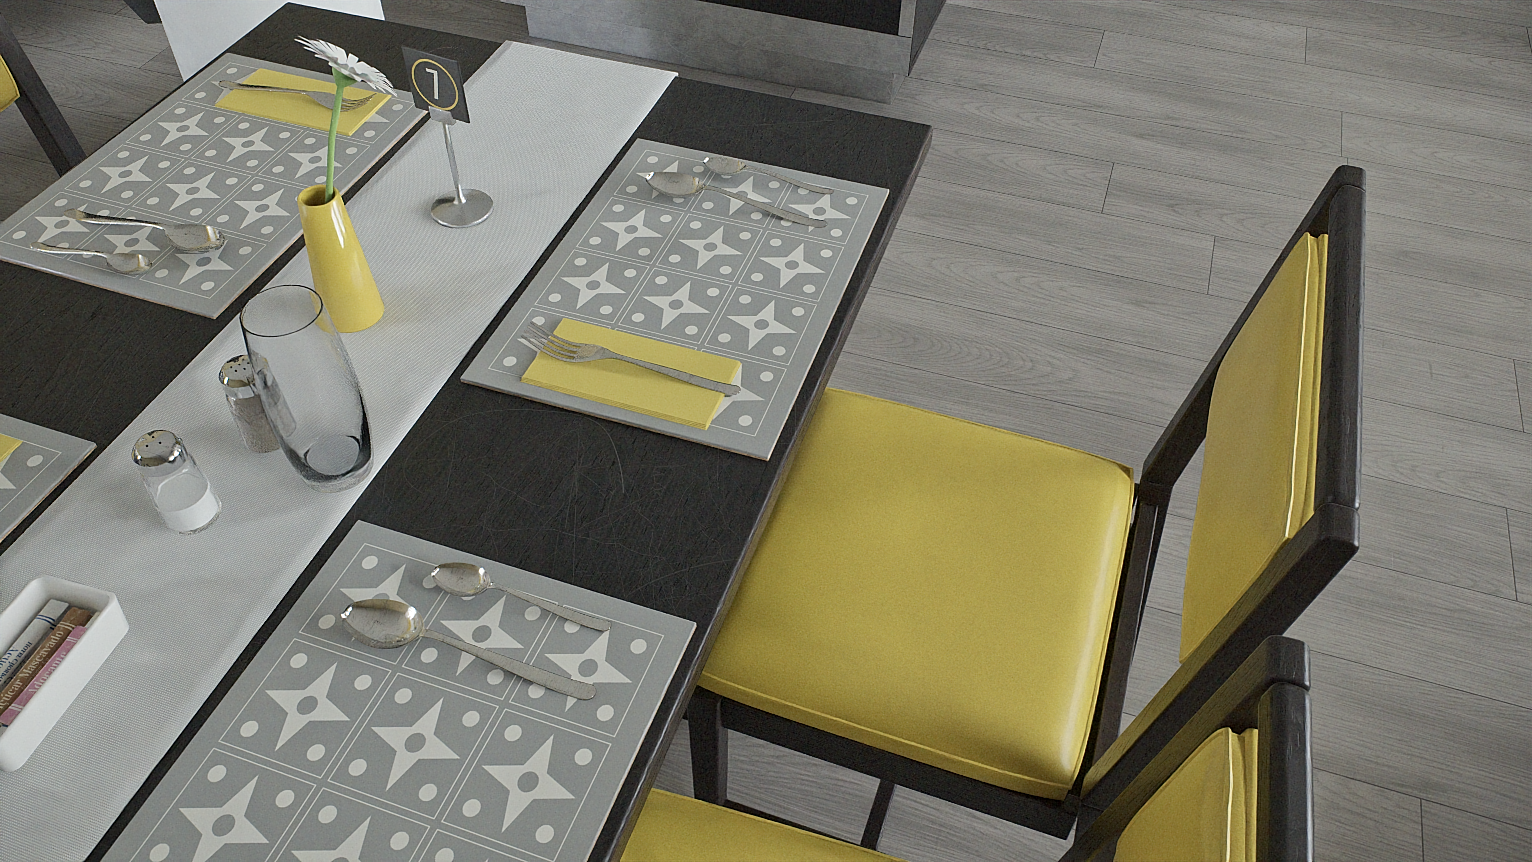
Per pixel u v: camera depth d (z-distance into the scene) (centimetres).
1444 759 160.1
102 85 272.1
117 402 98.1
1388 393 208.3
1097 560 124.7
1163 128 265.5
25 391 98.9
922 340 216.2
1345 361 87.0
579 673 80.5
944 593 121.4
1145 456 197.3
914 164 123.3
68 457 93.3
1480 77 282.3
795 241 113.2
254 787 74.5
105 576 86.0
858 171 122.2
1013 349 214.9
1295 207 245.7
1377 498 191.7
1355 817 154.3
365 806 73.8
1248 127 266.2
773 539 125.8
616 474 93.4
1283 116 269.5
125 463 93.4
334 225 97.2
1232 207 245.4
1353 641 172.9
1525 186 251.9
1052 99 273.2
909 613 119.5
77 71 276.1
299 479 92.5
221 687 80.0
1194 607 94.4
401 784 74.8
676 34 276.2
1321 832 152.8
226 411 97.4
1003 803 113.1
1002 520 128.1
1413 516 189.2
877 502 129.3
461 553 87.3
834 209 116.8
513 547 88.4
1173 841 71.9
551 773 75.5
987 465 133.2
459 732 77.3
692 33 269.8
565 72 134.5
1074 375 210.4
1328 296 94.1
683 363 101.1
